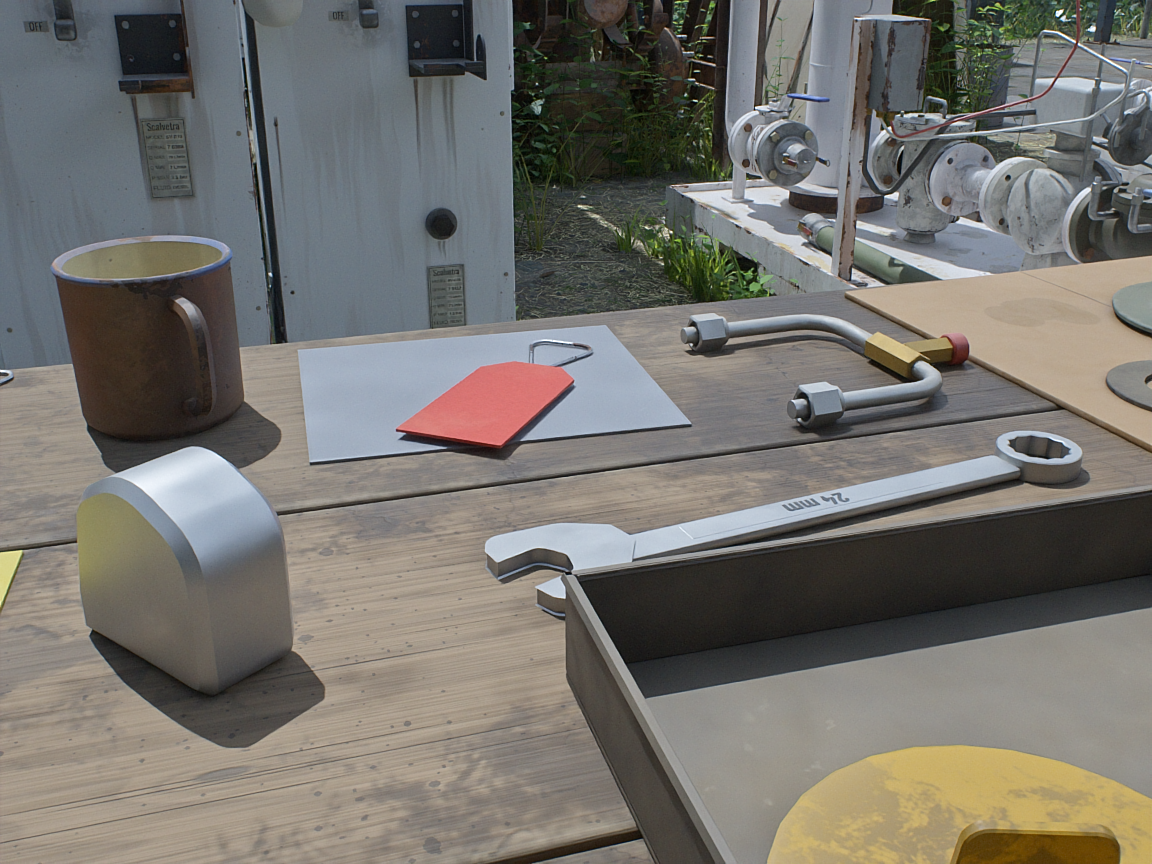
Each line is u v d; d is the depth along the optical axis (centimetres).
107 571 39.0
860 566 40.3
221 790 34.0
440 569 45.5
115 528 37.7
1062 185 269.1
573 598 36.2
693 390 62.8
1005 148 576.8
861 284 293.4
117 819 32.9
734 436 57.2
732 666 39.1
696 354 67.9
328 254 216.1
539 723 36.8
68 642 40.9
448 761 35.1
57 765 35.0
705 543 46.3
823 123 360.5
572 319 73.9
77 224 193.9
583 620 35.2
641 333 71.4
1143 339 69.0
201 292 55.1
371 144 210.8
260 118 217.4
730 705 37.1
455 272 224.3
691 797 27.8
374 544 47.3
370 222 216.1
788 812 32.7
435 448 55.5
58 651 40.4
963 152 309.1
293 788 34.0
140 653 39.3
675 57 512.5
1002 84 625.7
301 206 211.3
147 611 38.1
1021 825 26.5
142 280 53.1
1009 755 32.4
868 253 301.5
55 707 37.6
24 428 58.2
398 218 217.4
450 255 223.0
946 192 312.2
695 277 345.1
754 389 62.9
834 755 34.9
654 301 346.7
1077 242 262.6
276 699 37.9
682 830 28.6
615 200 471.3
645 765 31.1
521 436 56.8
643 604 38.4
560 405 60.4
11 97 184.0
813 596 40.3
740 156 360.9
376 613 42.6
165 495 36.7
